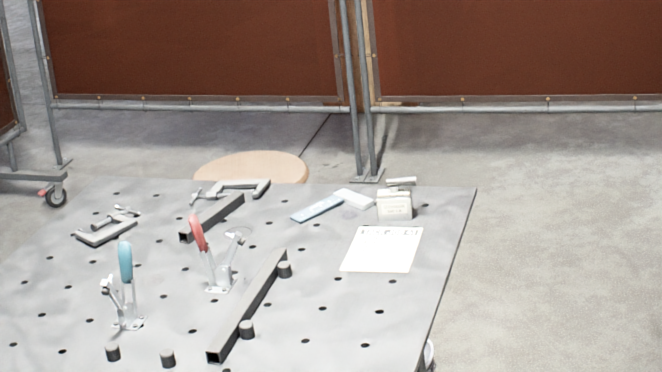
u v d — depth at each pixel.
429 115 4.916
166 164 4.628
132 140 4.954
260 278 1.804
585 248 3.524
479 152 4.434
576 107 3.985
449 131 4.698
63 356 1.640
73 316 1.766
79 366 1.609
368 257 1.894
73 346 1.669
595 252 3.488
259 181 2.234
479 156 4.393
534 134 4.561
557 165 4.218
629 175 4.046
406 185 2.023
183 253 1.973
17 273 1.935
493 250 3.588
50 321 1.753
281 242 1.985
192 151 4.753
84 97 4.564
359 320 1.687
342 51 4.980
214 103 5.368
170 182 2.311
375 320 1.682
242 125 5.023
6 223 4.141
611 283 3.278
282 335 1.662
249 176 2.894
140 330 1.708
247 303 1.724
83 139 5.022
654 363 2.820
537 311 3.171
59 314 1.775
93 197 2.263
